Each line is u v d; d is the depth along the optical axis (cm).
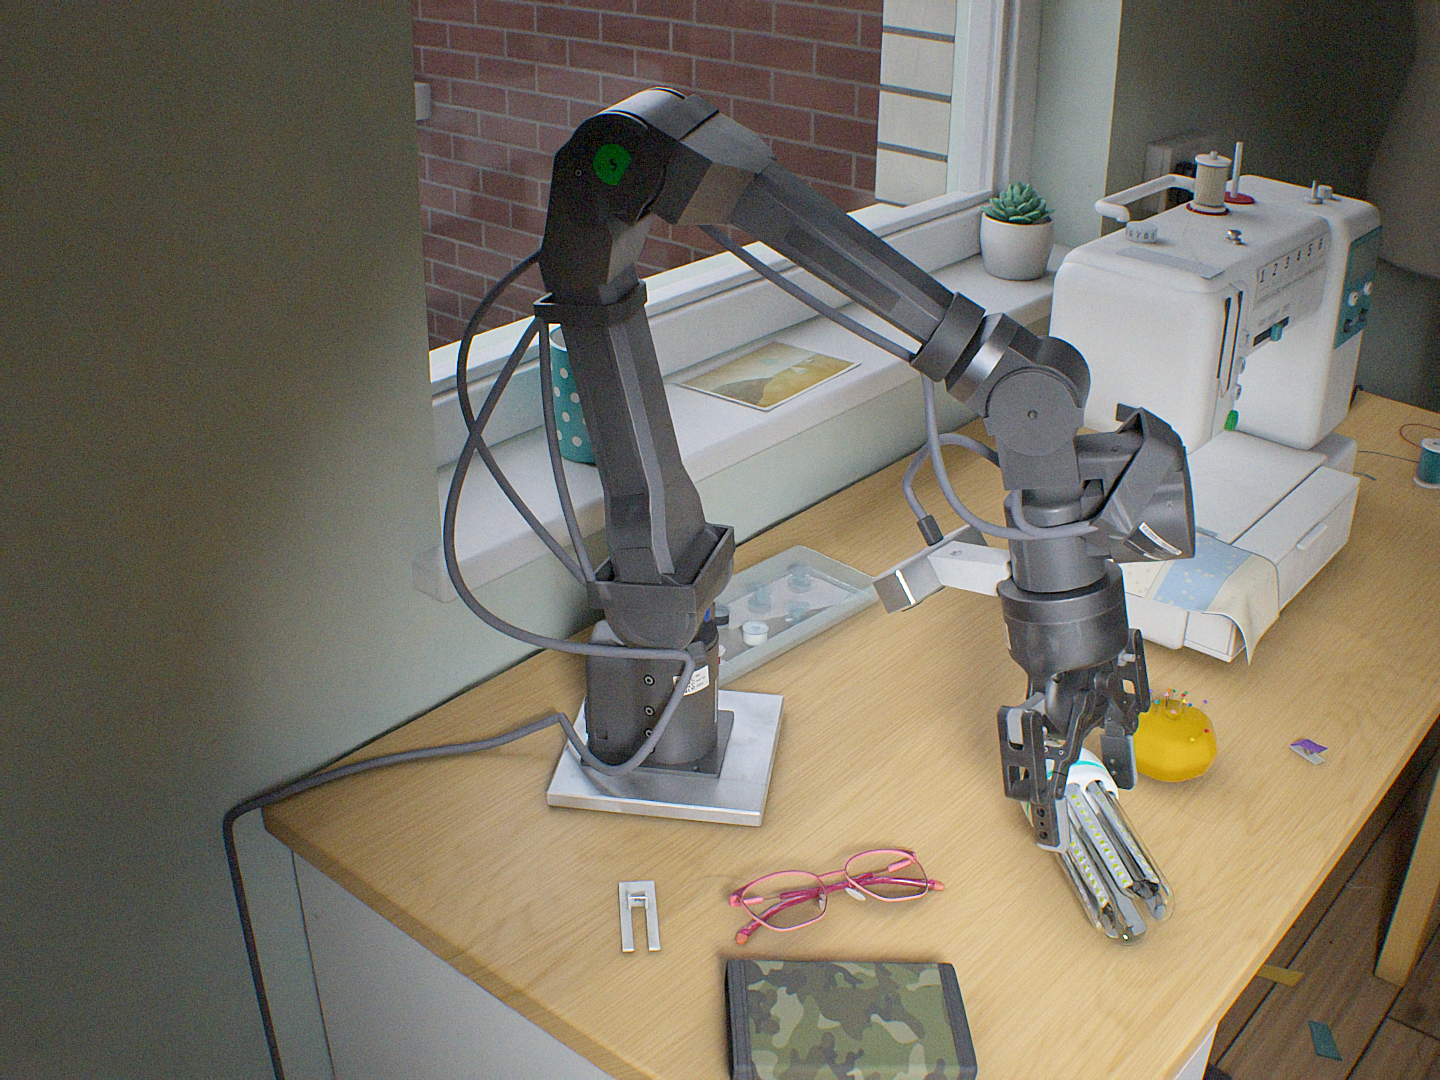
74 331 83.3
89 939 96.7
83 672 90.7
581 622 126.8
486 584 116.6
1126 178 179.4
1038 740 89.3
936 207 170.7
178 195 85.7
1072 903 93.7
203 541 95.0
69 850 93.5
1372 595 129.1
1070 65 172.9
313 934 108.3
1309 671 118.0
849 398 140.7
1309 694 115.0
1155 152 180.1
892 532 138.5
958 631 123.2
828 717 112.1
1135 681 98.0
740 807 100.4
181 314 88.6
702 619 102.1
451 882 94.9
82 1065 99.0
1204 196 126.2
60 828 92.5
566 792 101.5
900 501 144.1
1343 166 242.5
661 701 101.7
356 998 107.4
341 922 104.3
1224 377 113.9
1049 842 92.8
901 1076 78.6
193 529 94.1
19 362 81.1
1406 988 187.6
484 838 98.9
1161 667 118.5
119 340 85.8
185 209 86.4
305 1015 115.3
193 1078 107.7
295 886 110.4
